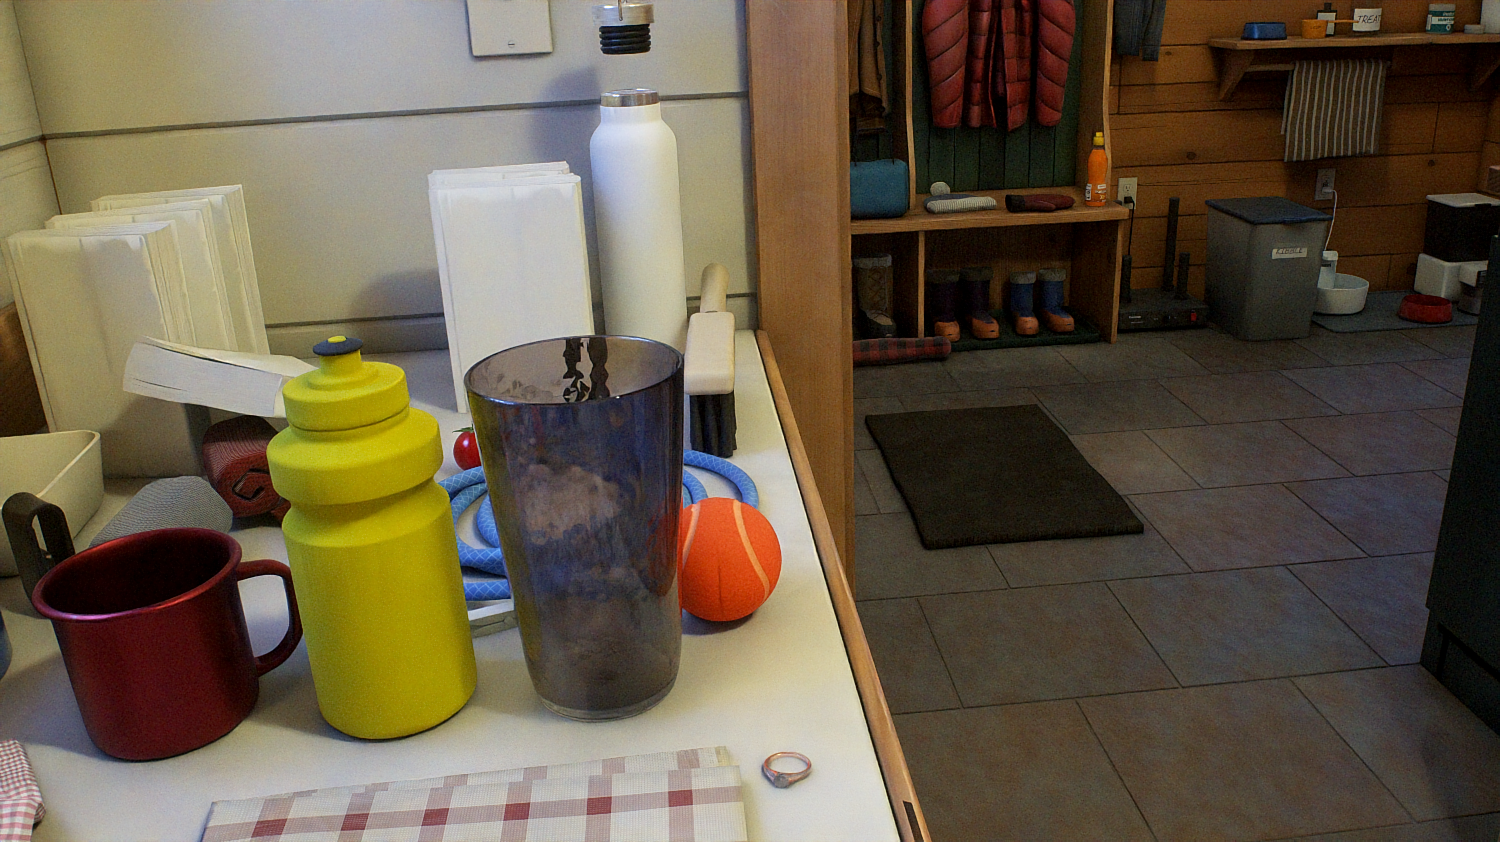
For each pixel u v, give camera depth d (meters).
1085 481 2.879
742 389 0.967
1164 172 4.208
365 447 0.492
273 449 0.501
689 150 1.070
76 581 0.544
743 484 0.766
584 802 0.479
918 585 2.474
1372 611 2.293
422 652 0.525
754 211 1.081
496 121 1.045
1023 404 3.449
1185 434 3.184
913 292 3.901
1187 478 2.918
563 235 0.895
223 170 1.039
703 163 1.075
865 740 0.523
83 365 0.812
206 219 0.861
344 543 0.497
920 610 2.383
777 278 1.102
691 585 0.595
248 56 1.006
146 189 1.039
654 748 0.524
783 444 0.853
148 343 0.801
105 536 0.629
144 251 0.774
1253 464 2.979
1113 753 1.922
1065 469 2.959
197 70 1.006
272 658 0.581
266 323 1.091
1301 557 2.511
